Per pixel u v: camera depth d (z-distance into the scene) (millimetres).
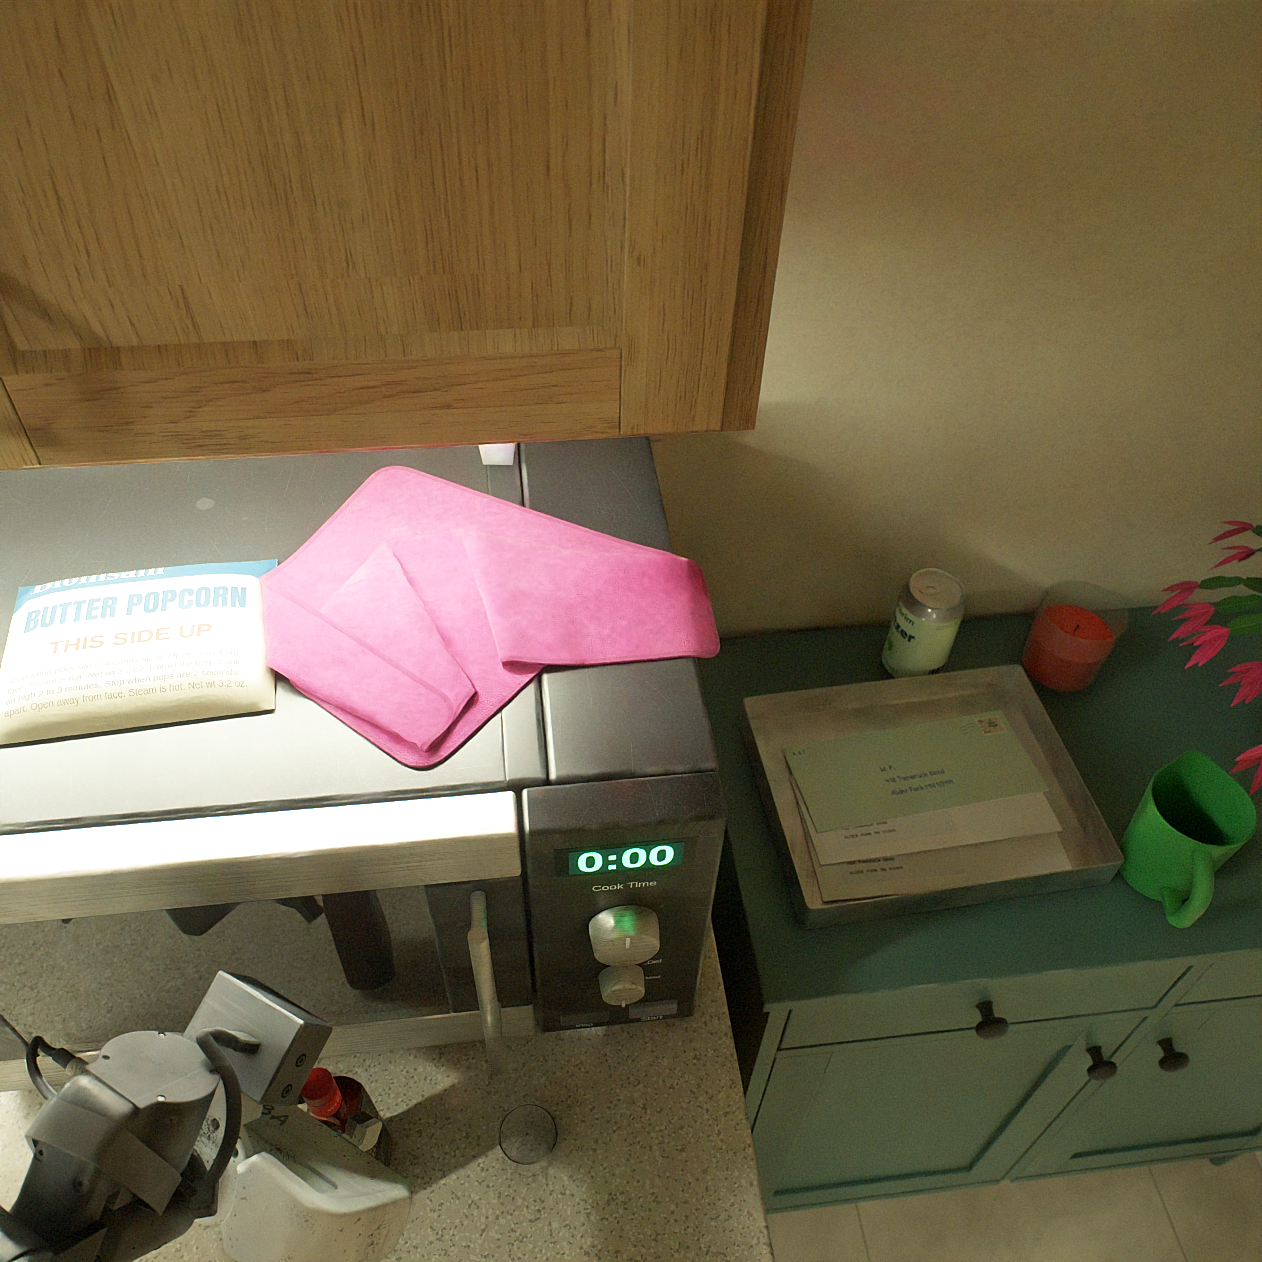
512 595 751
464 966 762
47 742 680
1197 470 1159
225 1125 566
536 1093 849
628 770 679
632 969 786
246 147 482
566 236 534
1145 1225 1647
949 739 1144
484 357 573
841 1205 1654
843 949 993
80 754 675
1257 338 1041
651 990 828
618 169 511
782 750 1134
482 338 569
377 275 533
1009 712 1176
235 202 499
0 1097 836
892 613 1269
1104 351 1030
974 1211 1654
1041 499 1163
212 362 557
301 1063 607
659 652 739
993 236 928
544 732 710
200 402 572
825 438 1066
